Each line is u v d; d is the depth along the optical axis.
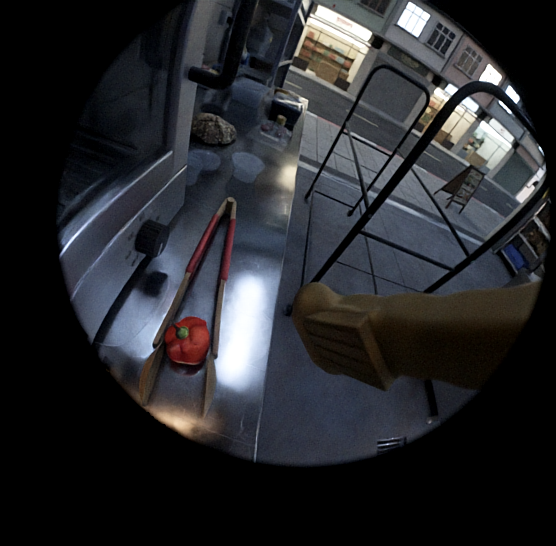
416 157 0.556
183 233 0.285
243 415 0.172
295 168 0.558
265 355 0.219
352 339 0.056
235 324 0.230
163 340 0.181
